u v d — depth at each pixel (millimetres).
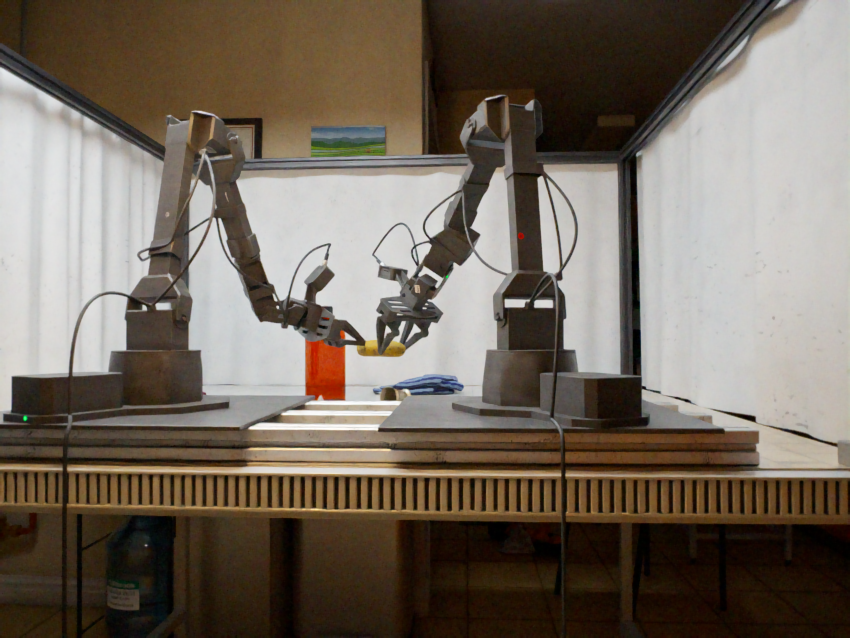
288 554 2234
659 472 714
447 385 1610
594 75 3533
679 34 3044
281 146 2467
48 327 1402
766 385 1059
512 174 920
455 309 1974
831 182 892
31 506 739
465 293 1975
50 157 1412
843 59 868
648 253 1772
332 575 2110
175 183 969
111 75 2522
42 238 1393
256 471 728
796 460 759
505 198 1971
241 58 2488
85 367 1540
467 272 1975
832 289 889
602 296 1942
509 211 927
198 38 2502
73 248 1487
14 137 1293
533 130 940
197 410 878
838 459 737
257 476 727
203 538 2046
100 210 1576
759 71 1082
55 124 1421
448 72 3492
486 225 1962
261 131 2460
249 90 2482
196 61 2500
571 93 3798
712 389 1299
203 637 2037
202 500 729
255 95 2480
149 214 1845
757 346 1087
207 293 2009
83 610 2419
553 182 916
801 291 987
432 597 2548
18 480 742
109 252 1649
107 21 2530
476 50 3221
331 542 2113
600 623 2306
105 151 1622
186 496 729
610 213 1943
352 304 1988
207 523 2047
